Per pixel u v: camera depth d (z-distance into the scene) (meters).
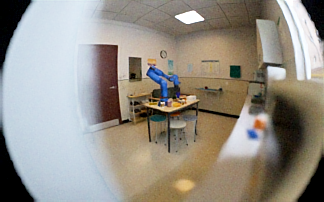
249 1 0.979
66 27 0.072
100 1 1.193
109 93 2.493
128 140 2.067
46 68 0.066
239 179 0.263
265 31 0.817
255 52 2.202
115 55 2.434
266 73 0.831
